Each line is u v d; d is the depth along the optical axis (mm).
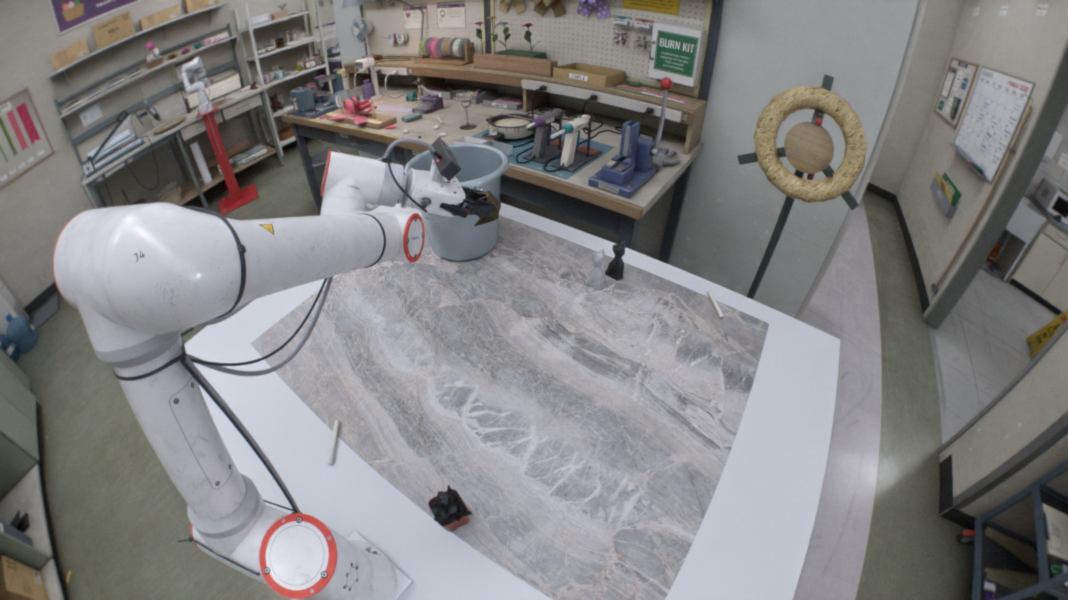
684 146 1595
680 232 2013
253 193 3230
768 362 911
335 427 759
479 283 1104
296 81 3921
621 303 1054
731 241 1866
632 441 771
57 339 1814
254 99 3041
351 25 2363
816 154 1020
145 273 214
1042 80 922
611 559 603
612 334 976
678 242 2056
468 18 1851
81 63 1732
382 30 2203
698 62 1370
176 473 329
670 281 1122
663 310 1037
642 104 1467
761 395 842
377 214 566
